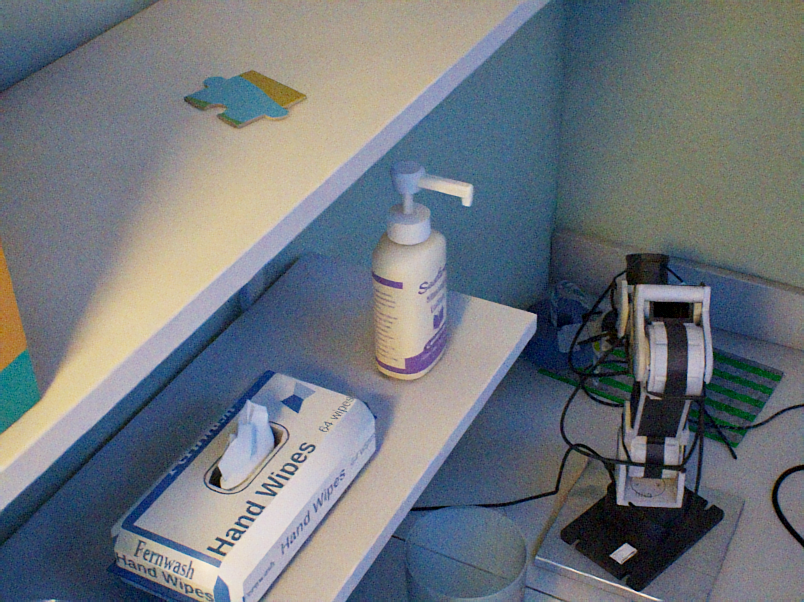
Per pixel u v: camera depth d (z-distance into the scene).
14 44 0.802
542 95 1.765
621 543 1.521
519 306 1.922
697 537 1.527
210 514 0.835
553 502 1.618
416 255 0.974
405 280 0.974
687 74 1.737
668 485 1.509
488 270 1.748
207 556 0.805
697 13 1.682
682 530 1.537
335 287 1.157
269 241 0.645
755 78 1.692
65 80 0.794
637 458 1.452
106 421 1.003
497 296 1.814
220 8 0.887
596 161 1.884
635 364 1.320
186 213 0.656
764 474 1.652
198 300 0.597
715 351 1.865
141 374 0.569
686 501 1.578
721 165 1.787
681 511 1.520
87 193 0.675
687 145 1.796
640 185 1.870
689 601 1.456
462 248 1.633
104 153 0.712
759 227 1.812
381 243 0.987
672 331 1.301
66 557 0.887
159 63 0.812
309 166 0.694
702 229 1.860
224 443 0.893
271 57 0.816
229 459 0.856
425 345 1.021
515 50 1.623
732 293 1.870
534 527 1.582
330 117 0.743
